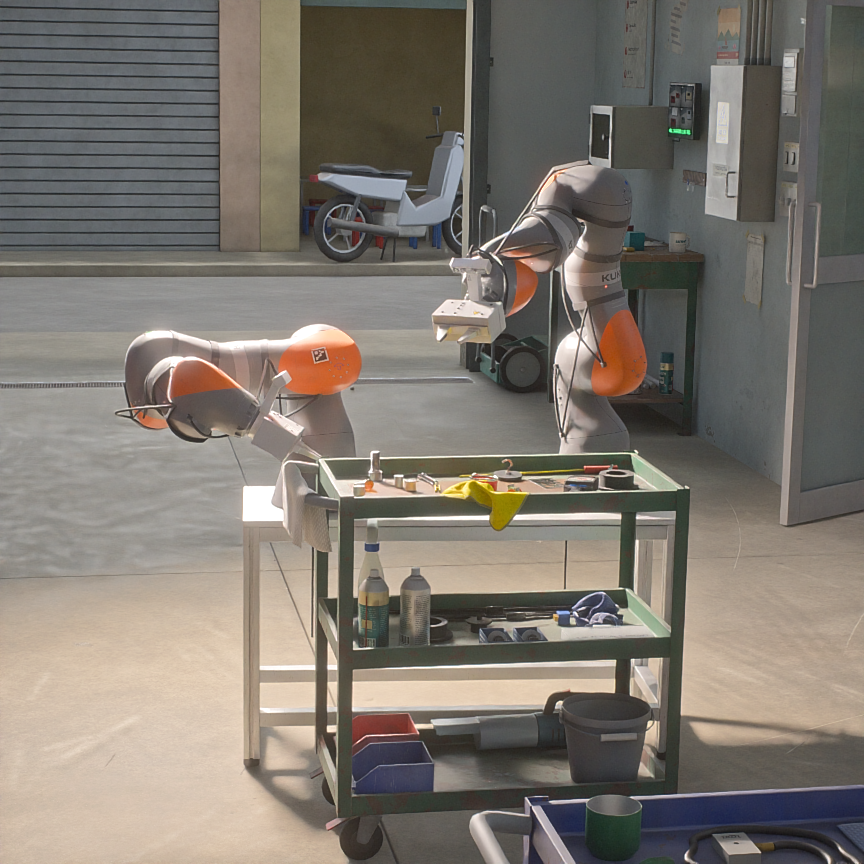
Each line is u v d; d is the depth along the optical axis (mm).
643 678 5023
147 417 4514
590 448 4767
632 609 4501
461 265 4302
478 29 10585
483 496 4029
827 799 2406
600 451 4766
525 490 4259
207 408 4171
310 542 4092
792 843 2309
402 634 4127
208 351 4586
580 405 4799
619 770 4258
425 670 5081
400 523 4648
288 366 4619
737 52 8486
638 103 10013
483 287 4361
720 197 8242
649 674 5057
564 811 2346
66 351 11470
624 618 4448
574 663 5140
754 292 8322
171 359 4387
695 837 2324
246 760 4729
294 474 4160
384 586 4091
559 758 4465
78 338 12017
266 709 4732
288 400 4779
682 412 9363
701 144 9008
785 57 7702
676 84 9123
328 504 3992
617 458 4491
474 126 10681
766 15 8128
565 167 4696
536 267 4549
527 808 2335
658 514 4748
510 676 5105
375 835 4171
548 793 4183
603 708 4407
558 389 4822
